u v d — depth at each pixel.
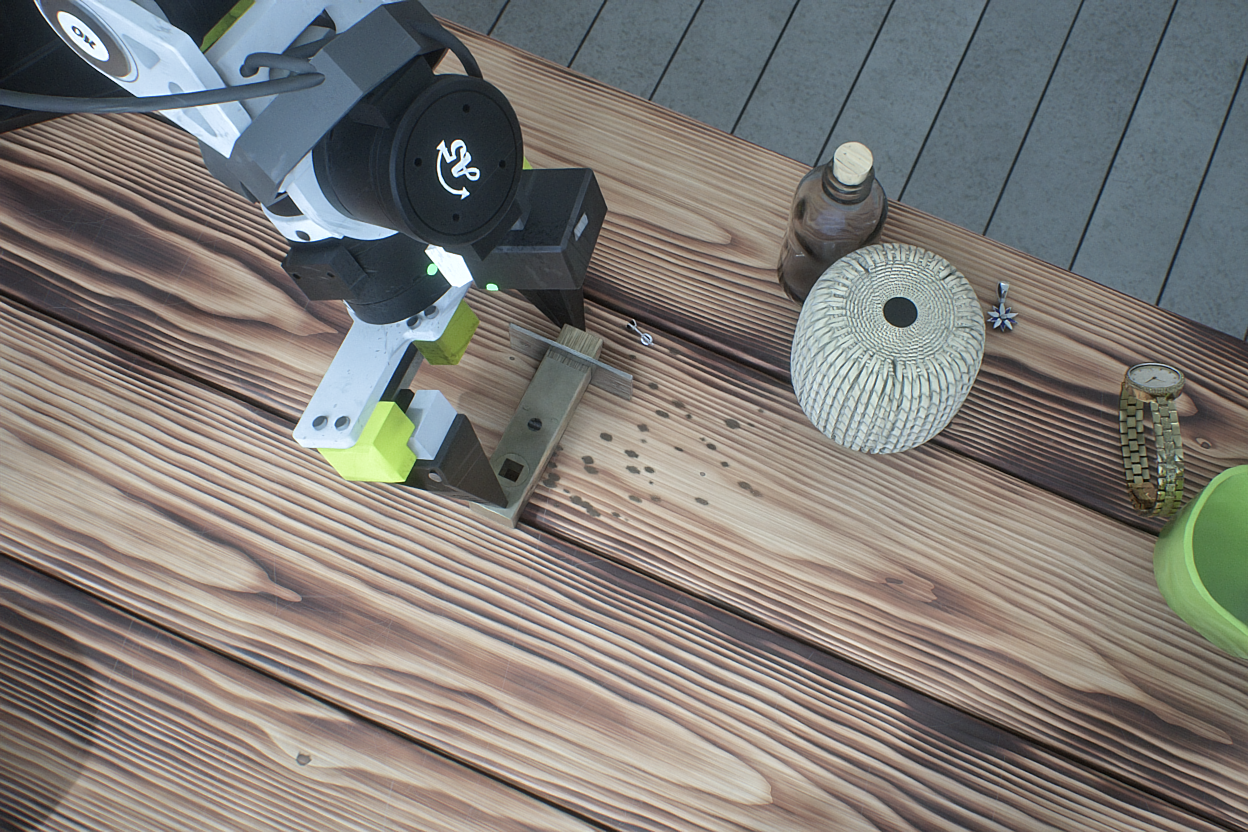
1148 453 0.811
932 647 0.771
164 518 0.777
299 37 0.648
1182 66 1.937
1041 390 0.821
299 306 0.819
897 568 0.784
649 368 0.816
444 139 0.614
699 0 1.940
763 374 0.818
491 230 0.639
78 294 0.816
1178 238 1.853
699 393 0.812
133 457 0.787
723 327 0.826
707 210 0.849
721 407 0.810
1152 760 0.756
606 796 0.739
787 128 1.882
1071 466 0.807
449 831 0.730
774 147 1.872
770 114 1.887
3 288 0.817
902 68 1.918
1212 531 0.779
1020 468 0.806
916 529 0.792
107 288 0.818
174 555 0.770
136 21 0.588
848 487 0.798
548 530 0.789
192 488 0.783
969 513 0.796
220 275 0.824
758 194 0.854
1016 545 0.791
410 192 0.609
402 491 0.787
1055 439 0.812
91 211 0.833
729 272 0.837
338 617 0.763
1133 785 0.758
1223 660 0.775
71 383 0.799
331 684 0.752
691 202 0.851
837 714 0.757
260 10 0.610
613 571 0.777
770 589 0.778
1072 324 0.835
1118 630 0.778
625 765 0.744
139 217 0.833
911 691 0.764
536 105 0.867
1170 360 0.830
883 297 0.753
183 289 0.820
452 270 0.707
